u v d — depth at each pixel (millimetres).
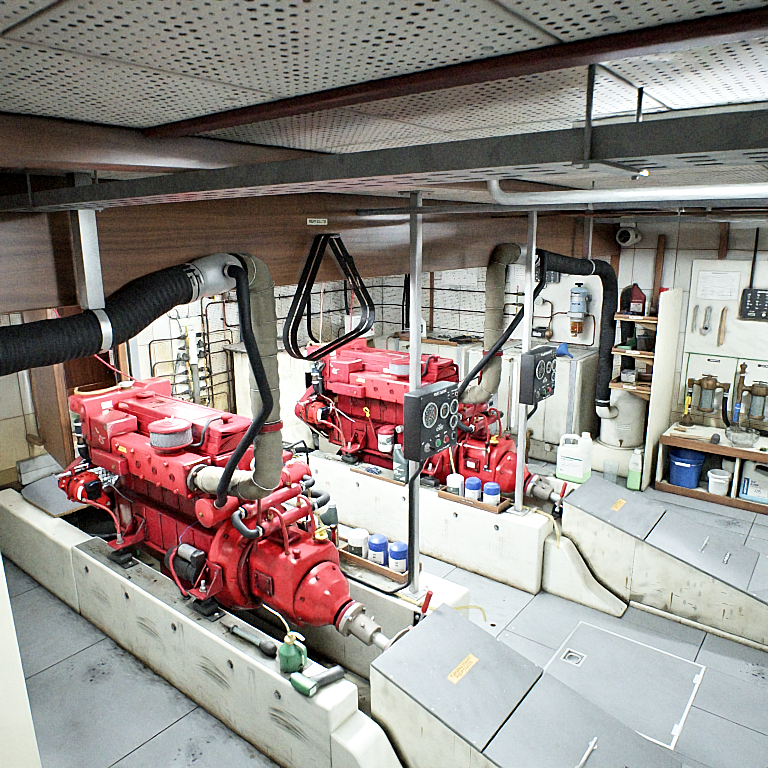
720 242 4252
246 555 2412
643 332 4724
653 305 4611
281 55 501
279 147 1018
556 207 1817
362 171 688
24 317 3526
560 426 4739
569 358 4655
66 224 1476
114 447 2651
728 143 466
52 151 739
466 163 607
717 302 4351
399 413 3851
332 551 2439
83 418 2745
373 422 3995
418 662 1999
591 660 2656
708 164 560
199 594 2352
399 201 2482
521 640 2798
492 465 3484
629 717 2332
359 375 3814
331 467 3915
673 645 2742
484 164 595
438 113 757
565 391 4660
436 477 3660
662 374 4343
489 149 589
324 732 1932
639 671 2581
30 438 3651
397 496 3612
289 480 2501
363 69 547
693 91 631
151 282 1552
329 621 2298
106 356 5007
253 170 796
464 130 884
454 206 2030
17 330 1299
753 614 2688
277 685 2044
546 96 663
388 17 414
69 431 3303
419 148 637
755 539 3680
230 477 2117
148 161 839
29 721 1080
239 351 4454
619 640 2784
